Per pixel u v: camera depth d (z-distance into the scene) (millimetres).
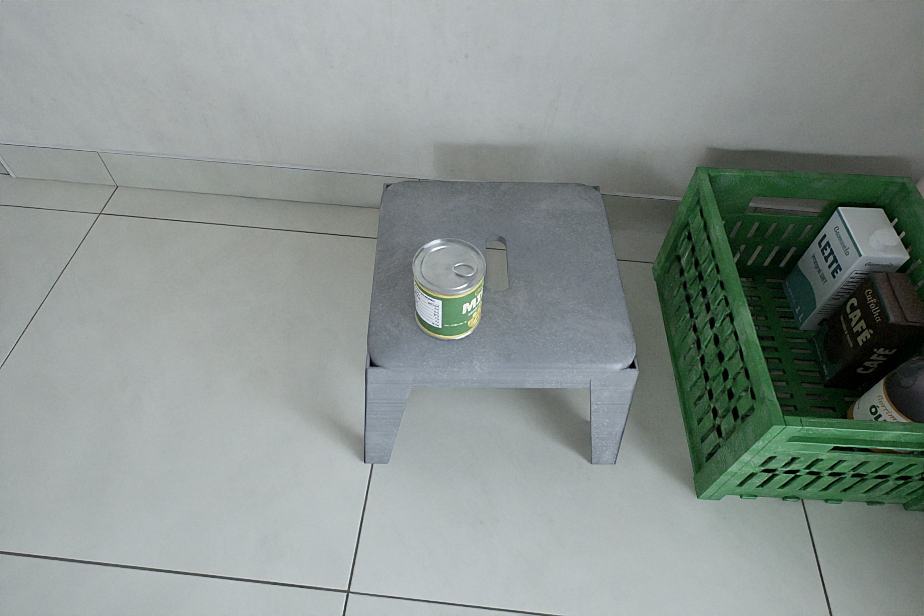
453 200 783
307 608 689
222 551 725
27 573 705
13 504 753
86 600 689
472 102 896
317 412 838
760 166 936
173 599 692
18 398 841
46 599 689
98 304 942
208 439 811
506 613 691
